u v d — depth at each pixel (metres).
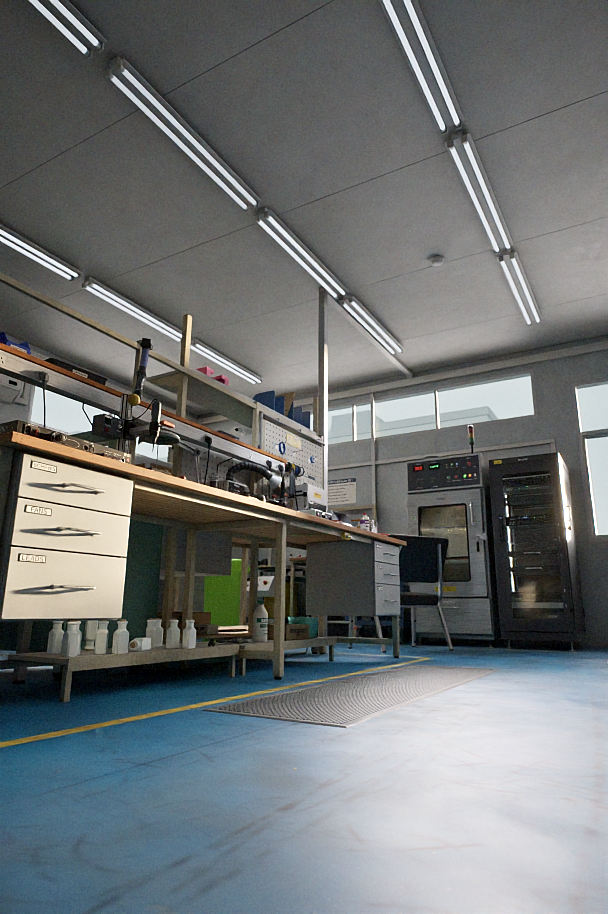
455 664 3.482
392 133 3.382
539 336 5.879
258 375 6.941
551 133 3.367
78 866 0.726
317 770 1.176
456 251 4.497
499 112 3.229
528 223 4.159
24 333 5.919
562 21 2.718
